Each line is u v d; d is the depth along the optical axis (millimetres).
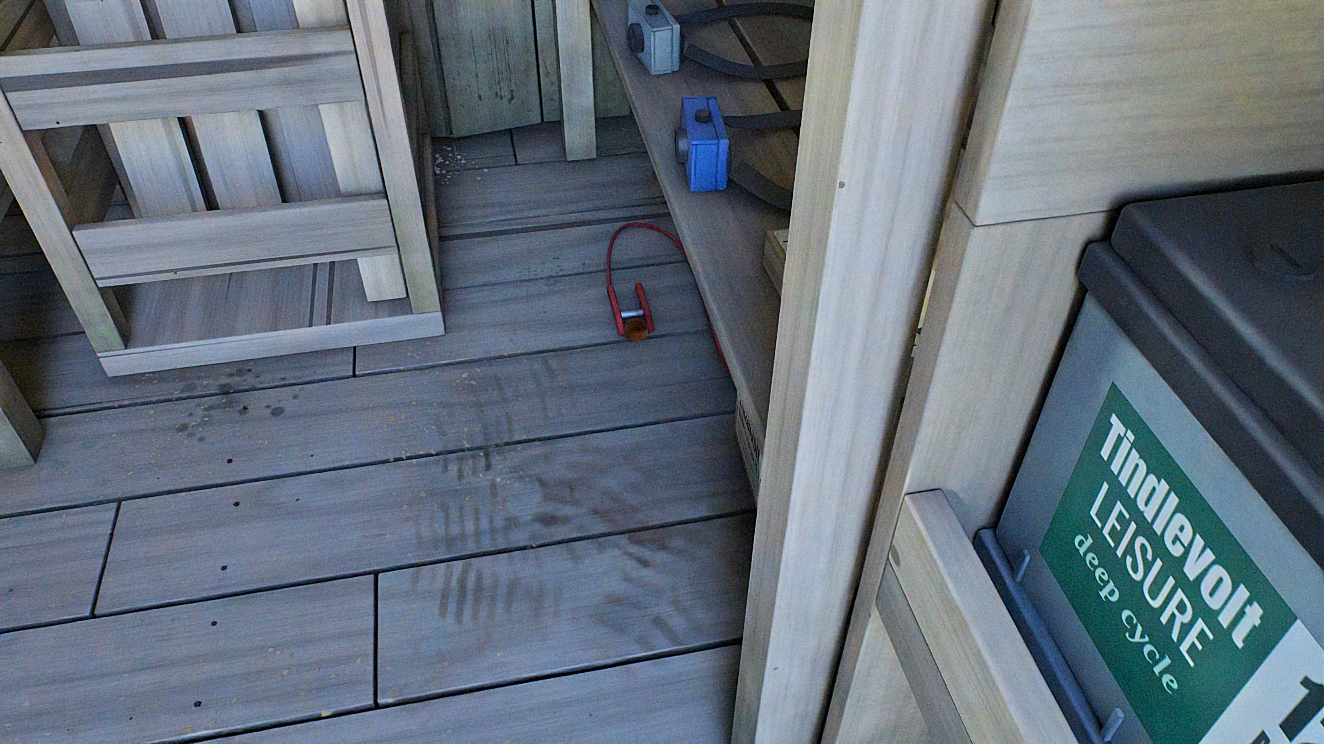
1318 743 267
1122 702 358
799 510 471
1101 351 342
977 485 427
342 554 925
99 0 1009
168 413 1058
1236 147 327
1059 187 323
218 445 1025
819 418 429
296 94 926
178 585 898
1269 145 329
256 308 1129
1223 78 306
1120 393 333
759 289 636
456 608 882
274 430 1041
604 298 1206
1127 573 343
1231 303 283
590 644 857
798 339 418
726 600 891
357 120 988
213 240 1010
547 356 1129
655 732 800
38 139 930
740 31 923
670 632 866
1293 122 324
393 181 1006
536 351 1139
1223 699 303
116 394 1078
